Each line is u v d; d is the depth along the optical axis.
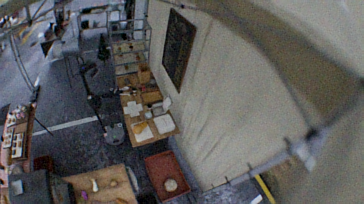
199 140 1.581
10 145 0.773
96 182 1.113
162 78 2.295
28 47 2.871
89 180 1.096
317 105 0.502
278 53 0.626
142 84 2.123
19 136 0.861
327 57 0.406
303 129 0.583
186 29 1.228
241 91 0.924
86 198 0.944
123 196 1.121
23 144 0.869
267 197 2.063
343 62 0.364
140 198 1.628
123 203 1.054
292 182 0.234
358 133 0.184
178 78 1.591
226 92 1.052
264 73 0.735
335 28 0.290
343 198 0.092
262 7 0.628
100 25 4.045
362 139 0.151
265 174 2.279
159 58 2.230
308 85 0.527
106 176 1.190
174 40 1.485
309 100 0.535
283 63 0.617
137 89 2.035
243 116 0.960
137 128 1.527
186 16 1.284
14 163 0.707
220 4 0.822
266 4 0.600
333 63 0.389
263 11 0.619
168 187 1.635
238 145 1.056
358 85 0.300
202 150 1.597
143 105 1.884
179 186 1.752
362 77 0.285
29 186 0.463
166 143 2.173
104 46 2.888
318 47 0.440
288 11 0.515
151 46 2.499
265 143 0.828
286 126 0.680
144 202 1.686
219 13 0.876
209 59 1.125
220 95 1.116
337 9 0.212
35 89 2.085
